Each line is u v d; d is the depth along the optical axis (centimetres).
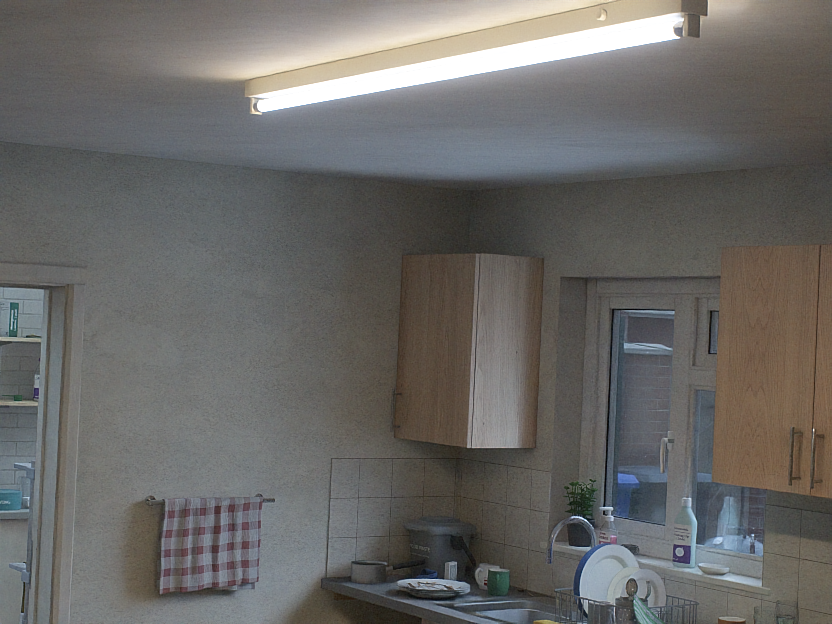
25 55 380.6
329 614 644.3
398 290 659.9
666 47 333.3
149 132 523.4
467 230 678.0
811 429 478.8
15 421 885.2
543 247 637.7
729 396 506.7
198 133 520.0
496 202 664.0
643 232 590.7
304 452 637.2
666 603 554.0
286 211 631.4
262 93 395.8
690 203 571.5
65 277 581.3
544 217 638.0
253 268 624.0
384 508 656.9
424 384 642.9
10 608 826.7
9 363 883.0
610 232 605.5
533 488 635.0
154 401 602.4
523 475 640.5
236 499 612.6
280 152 565.1
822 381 476.2
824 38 316.2
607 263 606.1
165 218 603.8
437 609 581.5
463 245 677.0
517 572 640.9
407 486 662.8
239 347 621.2
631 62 352.9
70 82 420.7
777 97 392.4
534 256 642.0
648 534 603.8
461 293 625.3
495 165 575.7
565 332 630.1
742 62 346.7
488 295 622.1
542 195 639.6
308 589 639.0
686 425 587.1
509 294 627.5
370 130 492.2
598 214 611.6
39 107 473.6
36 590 591.2
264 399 627.3
